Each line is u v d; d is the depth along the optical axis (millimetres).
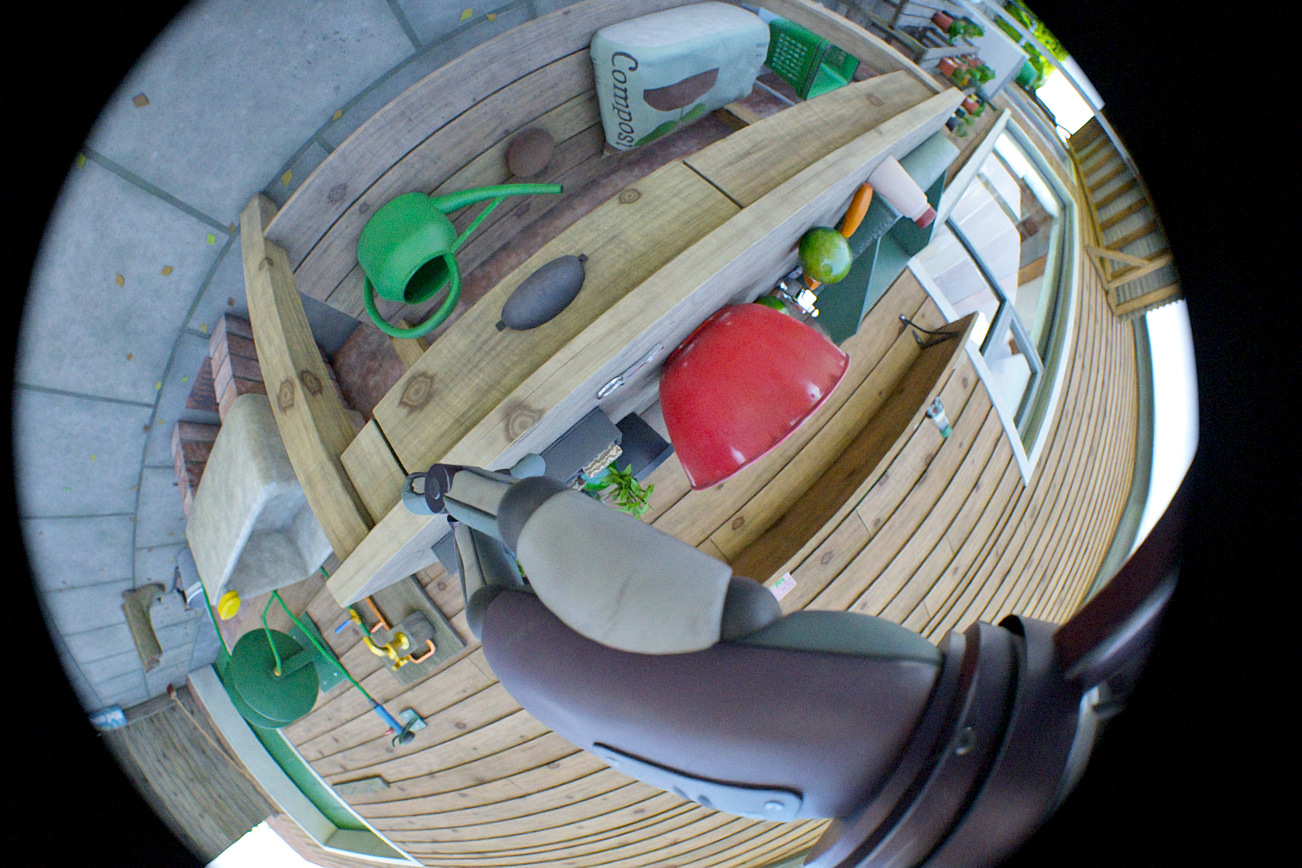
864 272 498
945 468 766
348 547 290
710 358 357
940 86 259
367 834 1076
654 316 256
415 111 397
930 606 729
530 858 760
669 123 620
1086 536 561
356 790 835
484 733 839
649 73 452
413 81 454
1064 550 604
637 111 565
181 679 1008
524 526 74
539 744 821
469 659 867
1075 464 633
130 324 257
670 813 747
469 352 304
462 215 707
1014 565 671
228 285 481
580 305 297
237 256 455
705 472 380
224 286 472
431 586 894
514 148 598
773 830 677
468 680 865
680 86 503
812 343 330
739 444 334
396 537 264
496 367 300
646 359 319
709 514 843
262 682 576
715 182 297
